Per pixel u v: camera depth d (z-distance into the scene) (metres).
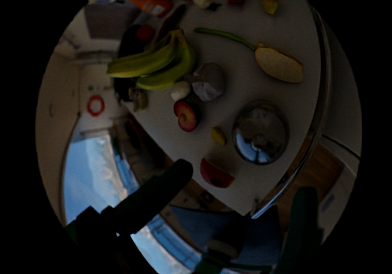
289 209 0.644
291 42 0.066
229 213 0.216
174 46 0.144
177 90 0.165
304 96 0.079
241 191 0.160
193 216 0.323
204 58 0.168
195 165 0.225
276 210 0.132
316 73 0.054
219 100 0.165
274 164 0.120
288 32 0.061
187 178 0.079
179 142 0.248
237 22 0.109
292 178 0.069
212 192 0.205
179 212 0.391
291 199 0.649
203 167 0.165
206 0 0.097
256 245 0.154
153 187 0.056
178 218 0.421
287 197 0.689
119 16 0.210
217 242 0.245
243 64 0.128
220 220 0.237
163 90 0.262
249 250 0.169
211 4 0.110
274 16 0.062
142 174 1.826
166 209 1.364
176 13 0.160
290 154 0.103
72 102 0.951
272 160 0.076
